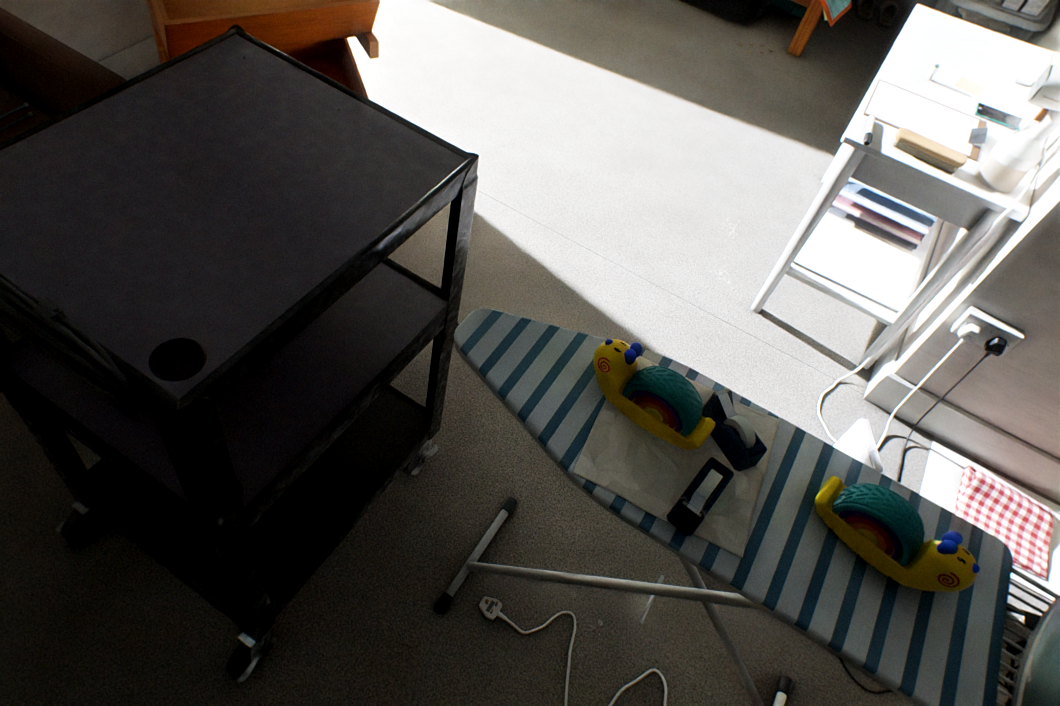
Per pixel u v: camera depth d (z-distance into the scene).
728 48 3.795
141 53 2.898
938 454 2.373
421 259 2.584
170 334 0.989
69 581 1.774
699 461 1.213
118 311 1.000
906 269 2.560
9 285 0.978
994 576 1.163
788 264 2.461
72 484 1.641
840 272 2.502
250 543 1.300
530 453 2.164
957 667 1.064
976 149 2.120
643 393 1.184
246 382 1.403
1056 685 1.025
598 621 1.892
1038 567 2.165
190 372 1.400
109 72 2.027
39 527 1.841
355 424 1.921
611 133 3.205
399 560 1.915
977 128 2.178
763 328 2.613
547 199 2.878
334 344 1.486
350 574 1.876
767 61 3.769
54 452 1.619
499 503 2.053
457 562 1.933
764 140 3.332
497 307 2.497
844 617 1.085
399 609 1.840
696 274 2.735
